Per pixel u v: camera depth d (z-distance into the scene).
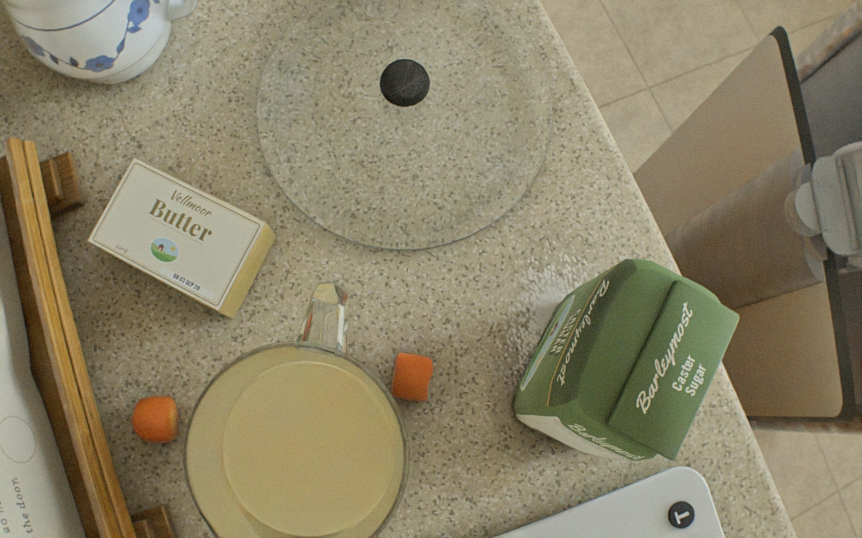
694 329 0.333
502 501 0.466
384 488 0.399
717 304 0.336
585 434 0.337
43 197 0.457
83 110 0.504
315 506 0.397
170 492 0.461
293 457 0.401
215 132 0.504
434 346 0.483
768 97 0.635
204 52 0.514
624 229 0.500
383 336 0.483
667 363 0.330
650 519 0.449
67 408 0.418
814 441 1.378
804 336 0.609
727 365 0.774
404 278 0.490
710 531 0.449
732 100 0.708
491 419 0.475
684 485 0.453
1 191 0.463
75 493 0.430
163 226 0.450
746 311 0.721
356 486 0.399
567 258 0.495
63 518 0.415
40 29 0.412
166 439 0.447
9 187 0.460
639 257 0.497
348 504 0.397
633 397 0.326
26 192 0.444
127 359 0.475
